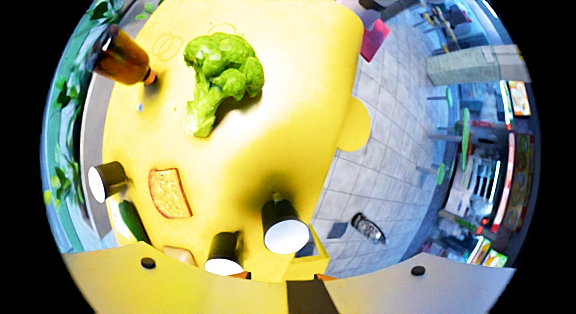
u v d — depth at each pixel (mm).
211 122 211
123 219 159
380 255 1769
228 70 144
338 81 304
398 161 1450
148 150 214
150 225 229
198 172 256
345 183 1261
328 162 328
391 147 1376
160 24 153
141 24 305
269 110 276
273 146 289
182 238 260
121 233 189
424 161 1685
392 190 1499
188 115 187
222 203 278
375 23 375
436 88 1653
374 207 1444
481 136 1688
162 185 223
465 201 1800
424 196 1891
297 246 233
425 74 1493
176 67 205
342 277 1590
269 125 281
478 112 2387
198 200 263
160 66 190
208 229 276
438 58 1195
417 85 1429
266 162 291
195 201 261
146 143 210
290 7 240
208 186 265
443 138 1341
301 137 302
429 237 2753
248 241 307
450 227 2006
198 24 193
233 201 284
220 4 193
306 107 295
